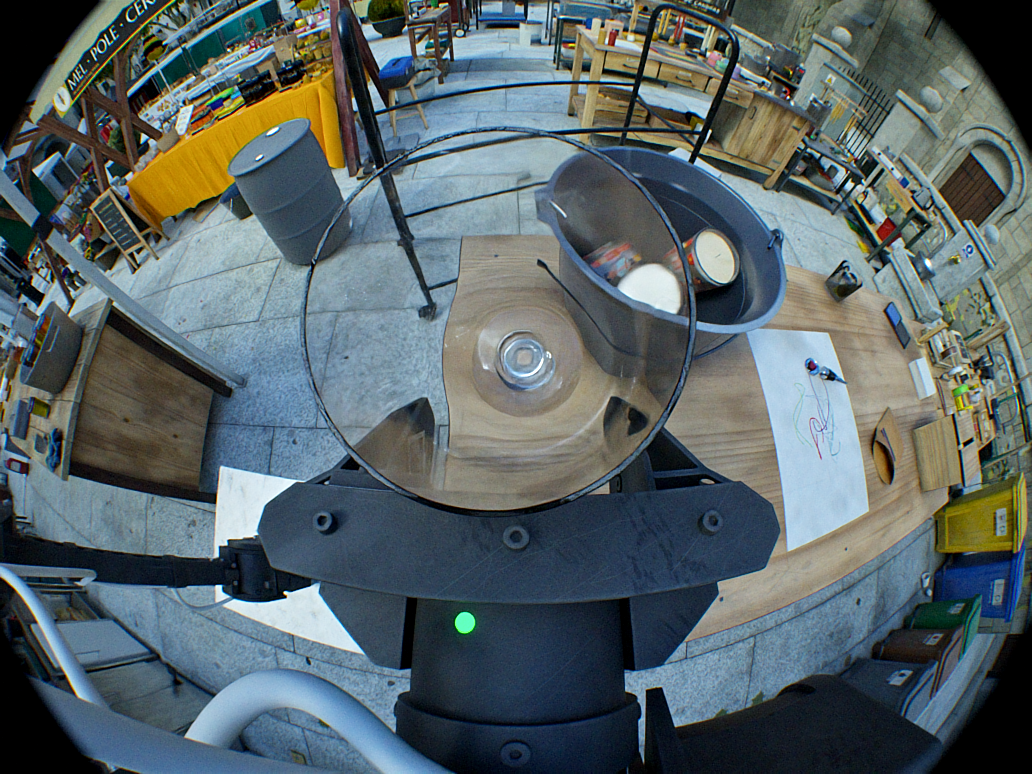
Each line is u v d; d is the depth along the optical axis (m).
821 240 1.924
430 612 0.067
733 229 0.388
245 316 1.525
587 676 0.053
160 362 0.883
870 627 0.901
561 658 0.054
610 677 0.055
